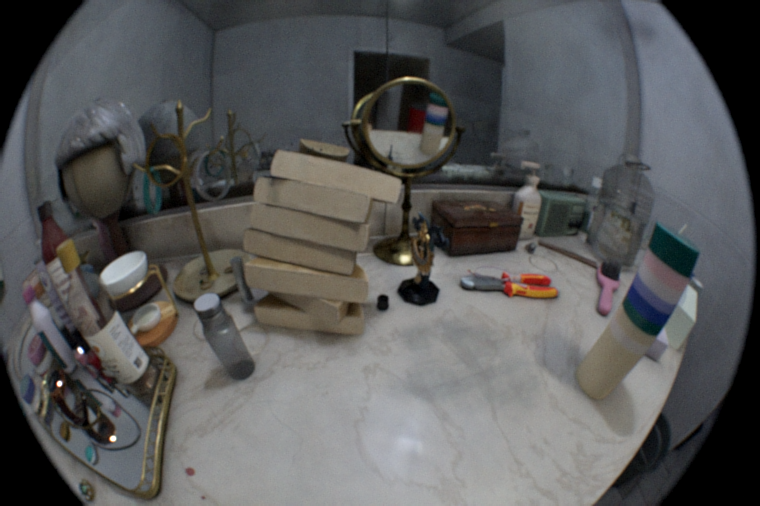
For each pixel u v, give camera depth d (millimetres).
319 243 237
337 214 223
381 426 178
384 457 151
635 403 120
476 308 318
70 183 129
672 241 82
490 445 149
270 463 136
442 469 136
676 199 426
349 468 141
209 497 87
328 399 202
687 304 146
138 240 380
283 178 239
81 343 117
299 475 130
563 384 188
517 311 307
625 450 77
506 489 106
